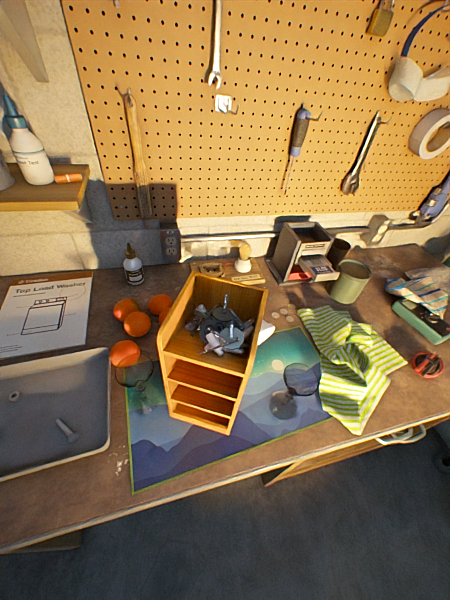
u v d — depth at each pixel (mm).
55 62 478
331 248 893
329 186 798
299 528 1089
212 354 360
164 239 749
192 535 1039
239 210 778
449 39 595
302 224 832
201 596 928
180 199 706
